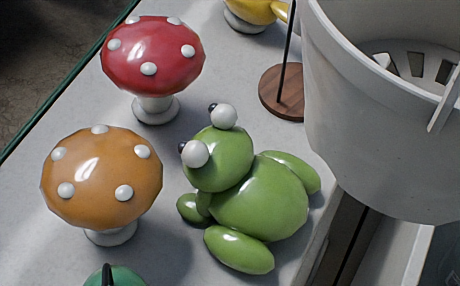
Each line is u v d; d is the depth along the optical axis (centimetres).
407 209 28.8
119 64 58.9
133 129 66.7
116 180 50.4
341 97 25.1
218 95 70.1
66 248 58.1
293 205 56.3
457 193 26.4
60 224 59.5
